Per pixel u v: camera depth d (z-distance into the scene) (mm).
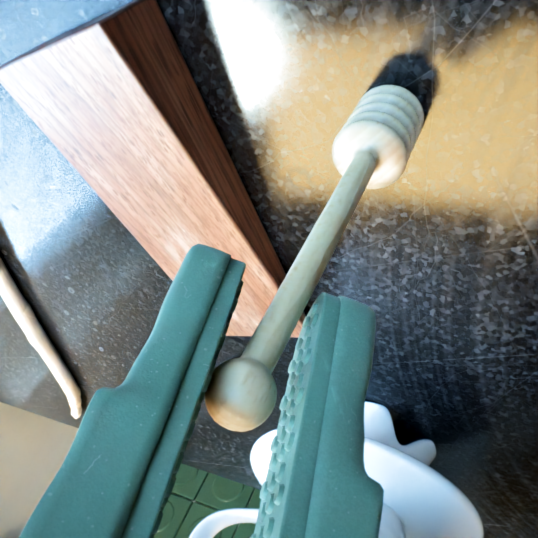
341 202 122
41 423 1311
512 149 149
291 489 73
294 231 203
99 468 67
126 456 68
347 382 87
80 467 66
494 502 274
